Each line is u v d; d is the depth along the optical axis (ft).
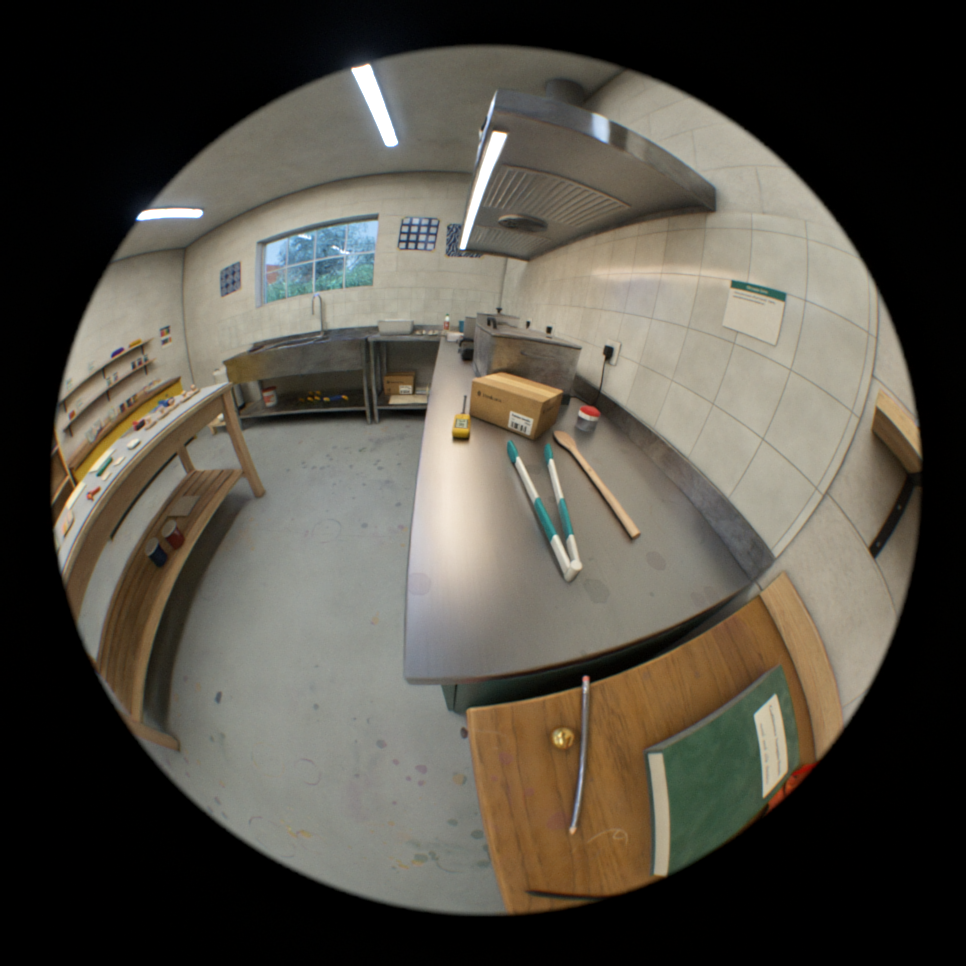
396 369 9.044
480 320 4.027
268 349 6.150
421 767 1.761
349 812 0.936
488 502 1.383
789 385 0.736
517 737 0.530
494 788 0.383
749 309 0.860
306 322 7.108
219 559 3.283
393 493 5.652
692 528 1.369
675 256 1.319
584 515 1.380
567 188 1.358
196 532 2.772
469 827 1.083
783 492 0.851
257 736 1.316
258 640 2.493
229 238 3.511
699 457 1.553
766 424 0.957
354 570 3.961
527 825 0.265
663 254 1.439
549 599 0.955
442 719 2.351
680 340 1.582
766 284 0.641
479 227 2.999
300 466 5.985
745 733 0.281
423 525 1.198
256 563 3.530
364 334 7.711
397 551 4.436
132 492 1.196
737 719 0.350
